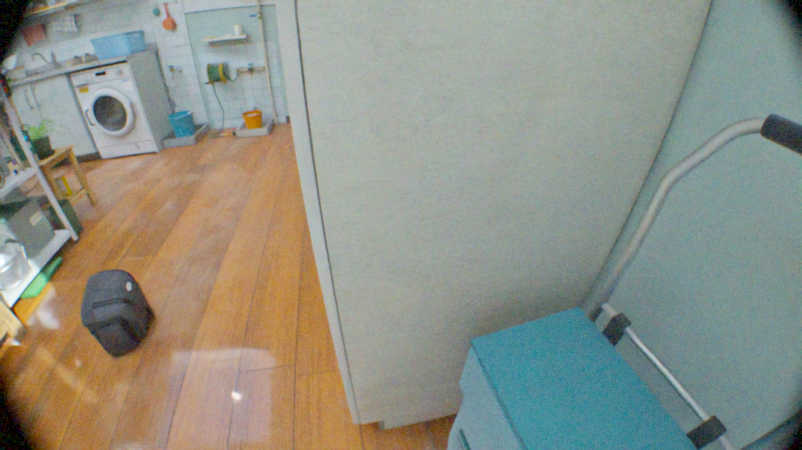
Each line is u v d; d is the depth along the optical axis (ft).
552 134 1.266
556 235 1.654
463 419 1.698
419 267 1.550
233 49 8.841
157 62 8.177
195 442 2.482
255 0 8.200
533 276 1.825
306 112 1.009
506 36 0.990
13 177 3.540
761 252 1.008
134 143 8.046
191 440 2.490
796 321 0.860
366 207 1.273
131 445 2.328
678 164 1.011
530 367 1.283
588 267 1.922
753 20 0.879
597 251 1.844
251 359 3.299
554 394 1.176
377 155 1.150
